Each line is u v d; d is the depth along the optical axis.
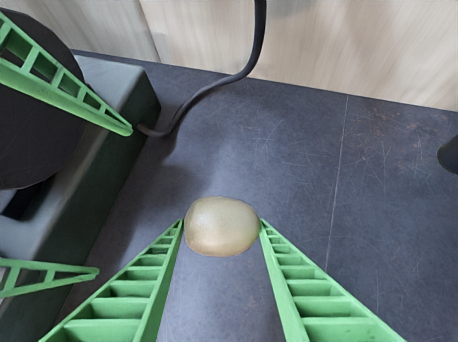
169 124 0.473
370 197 0.398
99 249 0.396
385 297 0.339
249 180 0.427
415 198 0.392
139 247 0.393
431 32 0.357
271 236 0.151
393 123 0.453
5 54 0.223
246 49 0.472
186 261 0.379
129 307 0.098
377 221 0.382
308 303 0.098
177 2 0.429
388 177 0.410
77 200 0.335
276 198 0.410
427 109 0.460
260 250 0.377
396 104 0.470
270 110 0.486
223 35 0.460
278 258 0.130
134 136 0.429
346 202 0.398
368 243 0.369
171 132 0.466
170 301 0.357
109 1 0.467
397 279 0.347
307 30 0.406
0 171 0.242
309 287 0.109
